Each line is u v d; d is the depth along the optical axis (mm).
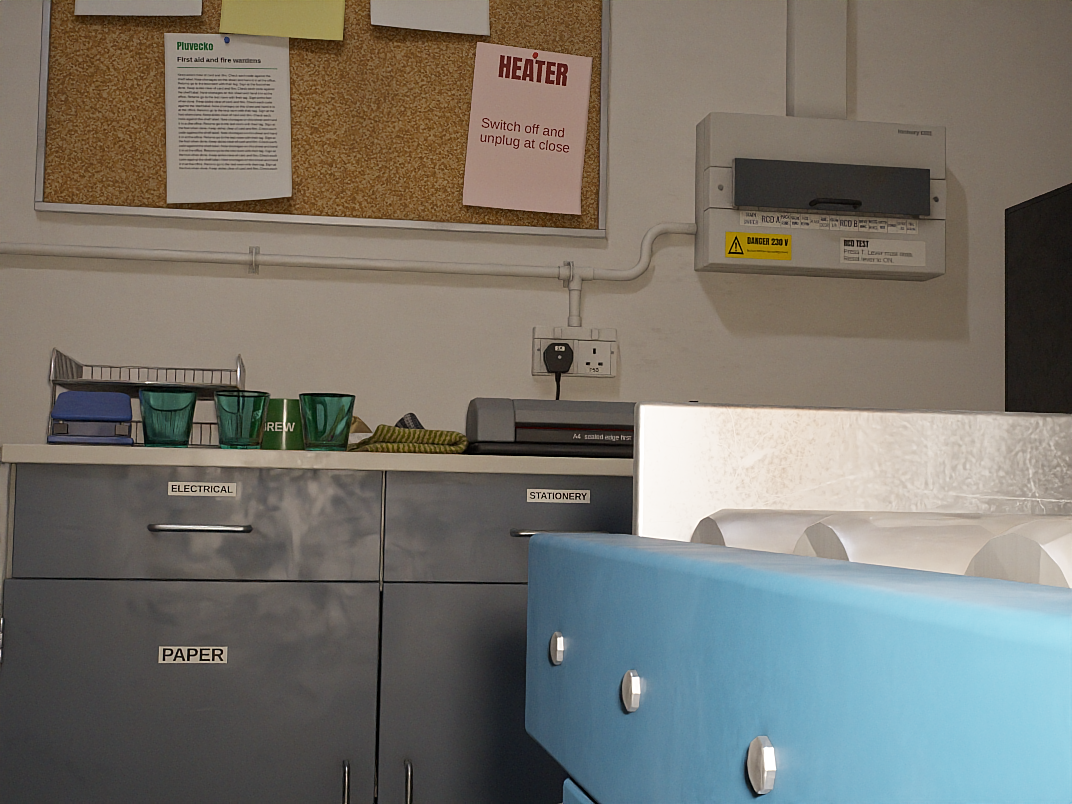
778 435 432
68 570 2003
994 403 2788
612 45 2709
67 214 2533
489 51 2656
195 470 2038
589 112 2682
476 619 2085
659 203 2705
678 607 260
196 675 2019
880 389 2753
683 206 2712
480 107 2647
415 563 2079
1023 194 2823
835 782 184
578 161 2670
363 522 2071
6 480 2491
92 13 2535
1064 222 2593
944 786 154
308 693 2042
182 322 2554
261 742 2028
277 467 2046
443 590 2080
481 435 2118
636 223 2696
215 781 2015
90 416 2036
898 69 2797
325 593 2054
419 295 2624
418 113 2631
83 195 2528
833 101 2719
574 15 2688
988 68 2827
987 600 155
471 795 2070
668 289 2698
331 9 2616
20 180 2524
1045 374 2643
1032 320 2695
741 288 2721
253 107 2581
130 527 2019
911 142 2688
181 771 2008
